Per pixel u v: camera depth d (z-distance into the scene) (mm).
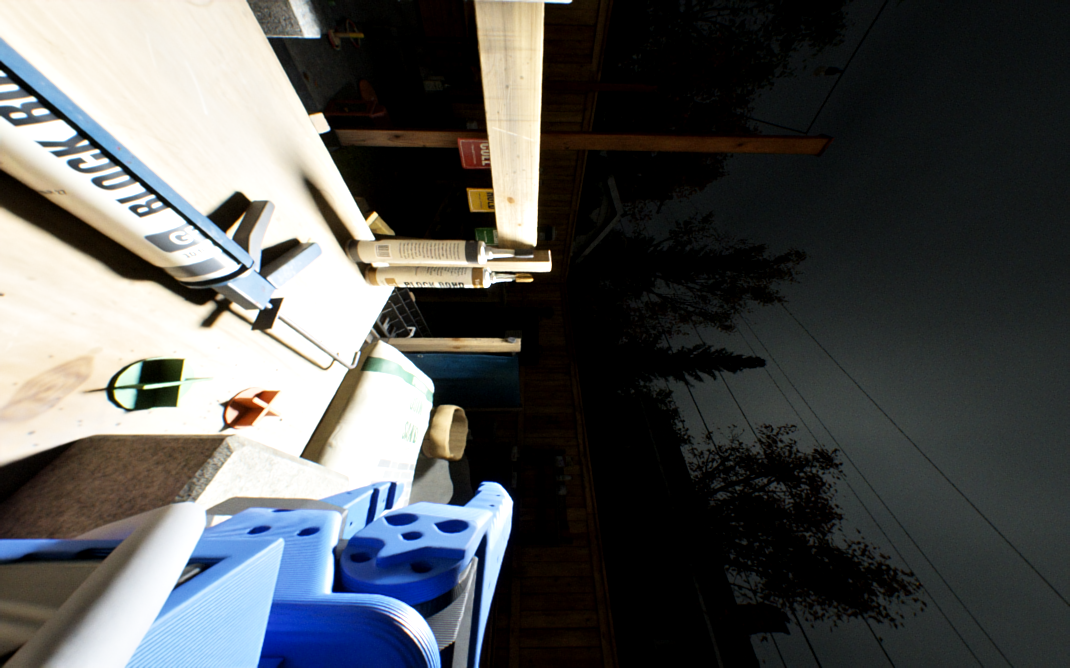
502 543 85
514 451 3561
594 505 3612
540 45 434
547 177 4801
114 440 204
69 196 177
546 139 1571
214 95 289
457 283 568
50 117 157
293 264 349
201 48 278
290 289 384
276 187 361
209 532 50
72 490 180
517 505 3555
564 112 4034
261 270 321
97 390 213
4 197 175
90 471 188
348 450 522
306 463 278
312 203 421
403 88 2603
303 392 409
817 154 1646
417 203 2955
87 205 183
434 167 3462
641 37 4190
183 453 198
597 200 6400
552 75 3685
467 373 1319
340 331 488
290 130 381
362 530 53
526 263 725
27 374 183
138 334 235
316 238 430
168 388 244
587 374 5942
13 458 179
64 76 196
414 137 1559
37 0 185
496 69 457
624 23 3996
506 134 534
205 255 236
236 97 311
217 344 295
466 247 500
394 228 2458
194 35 272
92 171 174
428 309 3251
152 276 244
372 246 497
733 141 1584
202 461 194
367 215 978
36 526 166
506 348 1141
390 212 2385
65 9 196
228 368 306
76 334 203
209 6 284
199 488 186
